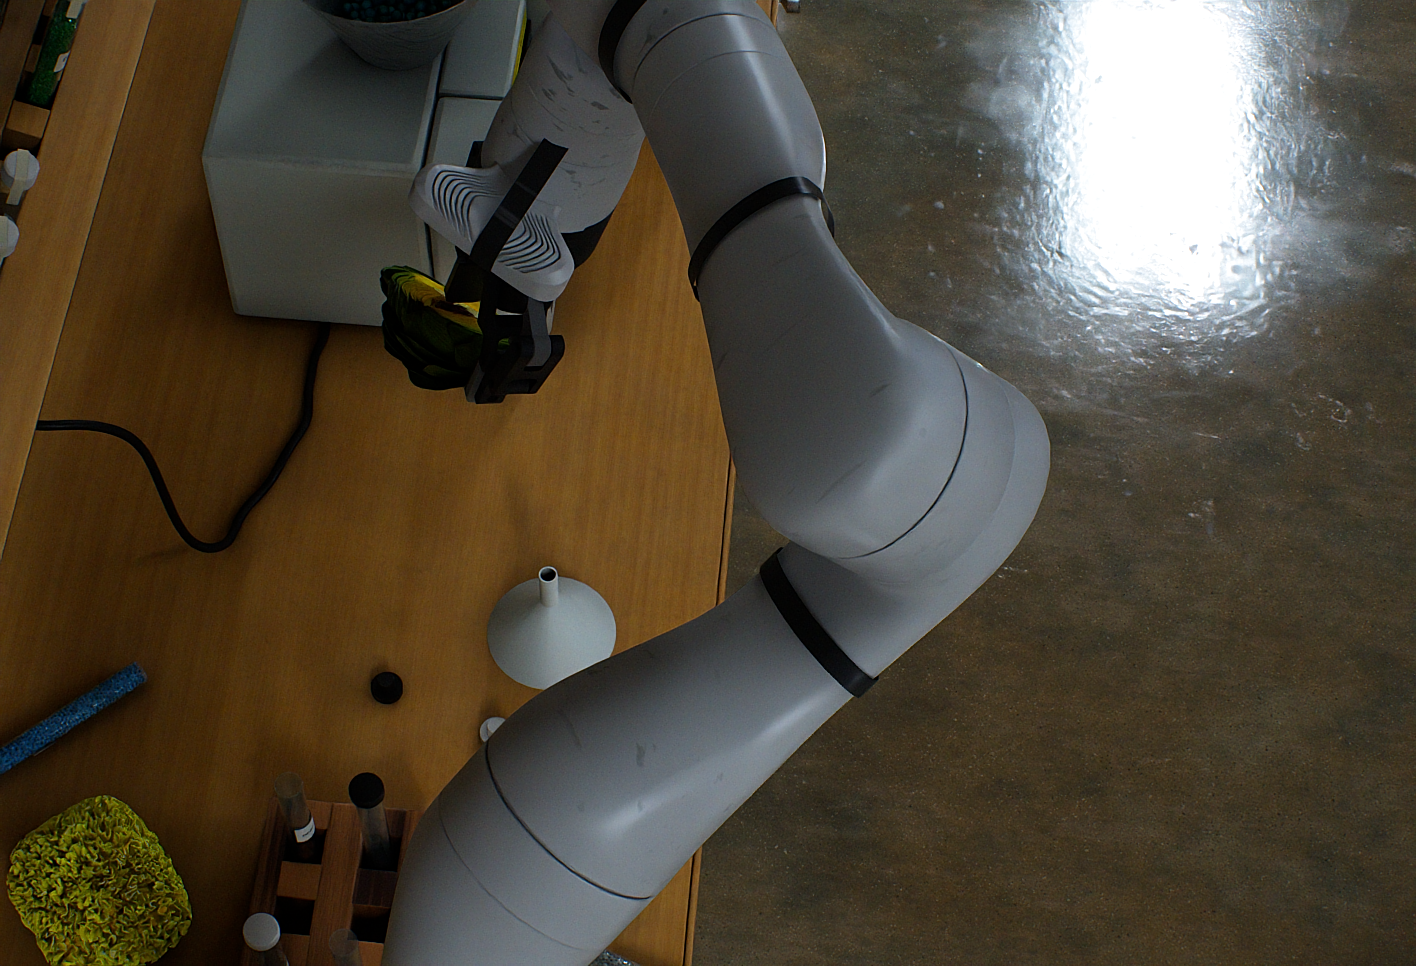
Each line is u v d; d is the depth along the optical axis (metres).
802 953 2.395
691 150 1.020
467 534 1.591
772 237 0.959
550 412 1.644
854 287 0.925
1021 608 2.610
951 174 2.926
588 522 1.599
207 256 1.707
